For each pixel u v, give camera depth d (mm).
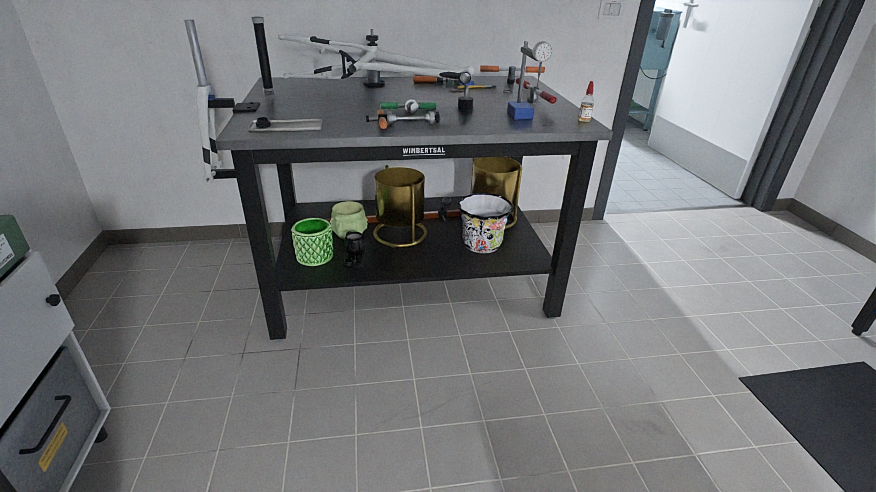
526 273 1903
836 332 1998
